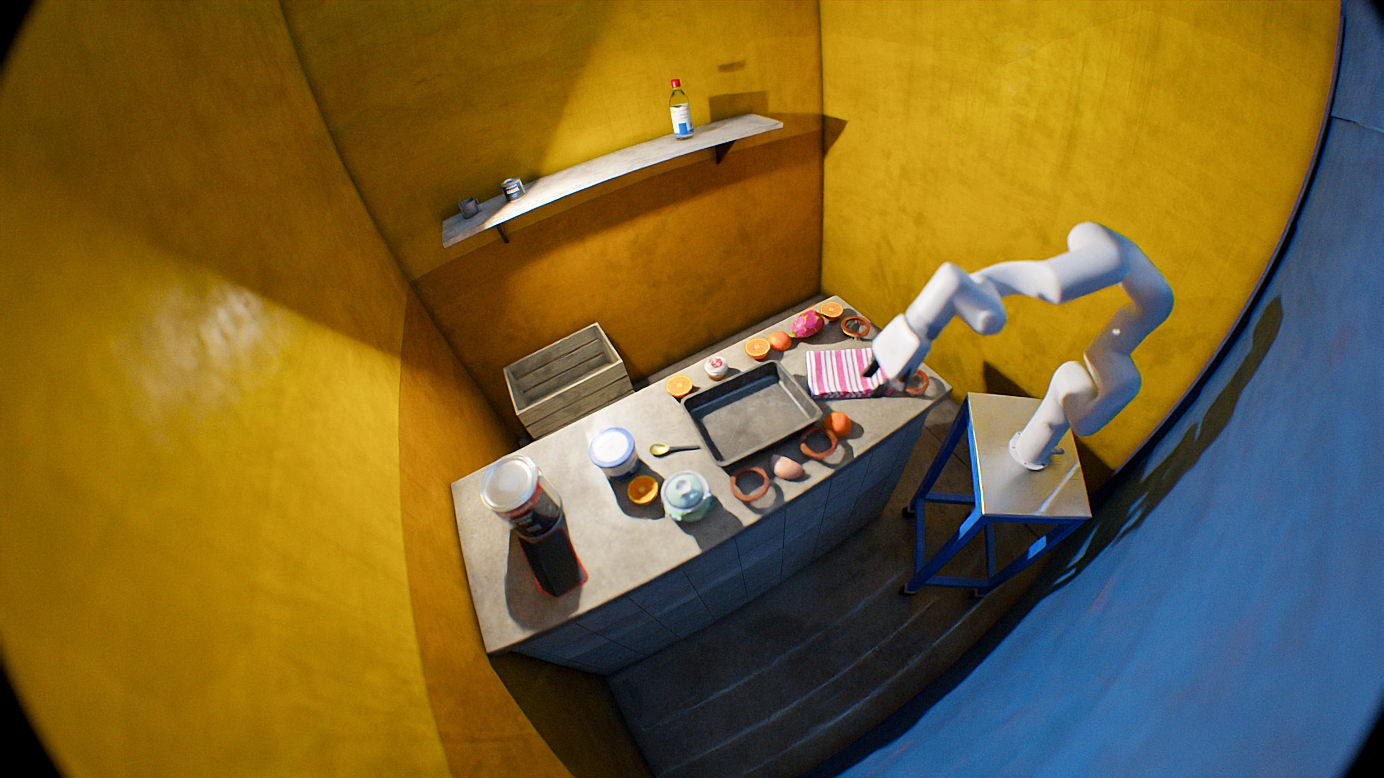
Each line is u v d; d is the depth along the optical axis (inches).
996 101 44.42
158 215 10.66
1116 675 11.46
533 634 31.31
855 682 49.95
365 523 24.47
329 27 31.10
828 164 83.22
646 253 78.33
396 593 23.65
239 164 19.42
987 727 18.51
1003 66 40.37
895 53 54.21
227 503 12.49
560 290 74.14
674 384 47.56
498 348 74.49
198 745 4.02
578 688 43.80
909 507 64.25
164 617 5.96
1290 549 4.85
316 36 30.77
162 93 9.42
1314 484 4.90
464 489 42.55
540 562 35.67
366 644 17.61
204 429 12.52
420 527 32.26
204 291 14.64
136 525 6.42
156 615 5.61
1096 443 50.99
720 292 93.17
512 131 53.78
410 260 56.89
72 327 4.69
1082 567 33.30
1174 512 19.42
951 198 60.48
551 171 60.55
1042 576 50.26
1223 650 5.51
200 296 14.22
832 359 47.85
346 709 12.84
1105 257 20.72
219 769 4.14
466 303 66.21
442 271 60.82
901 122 61.37
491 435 70.70
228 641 8.61
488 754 20.73
